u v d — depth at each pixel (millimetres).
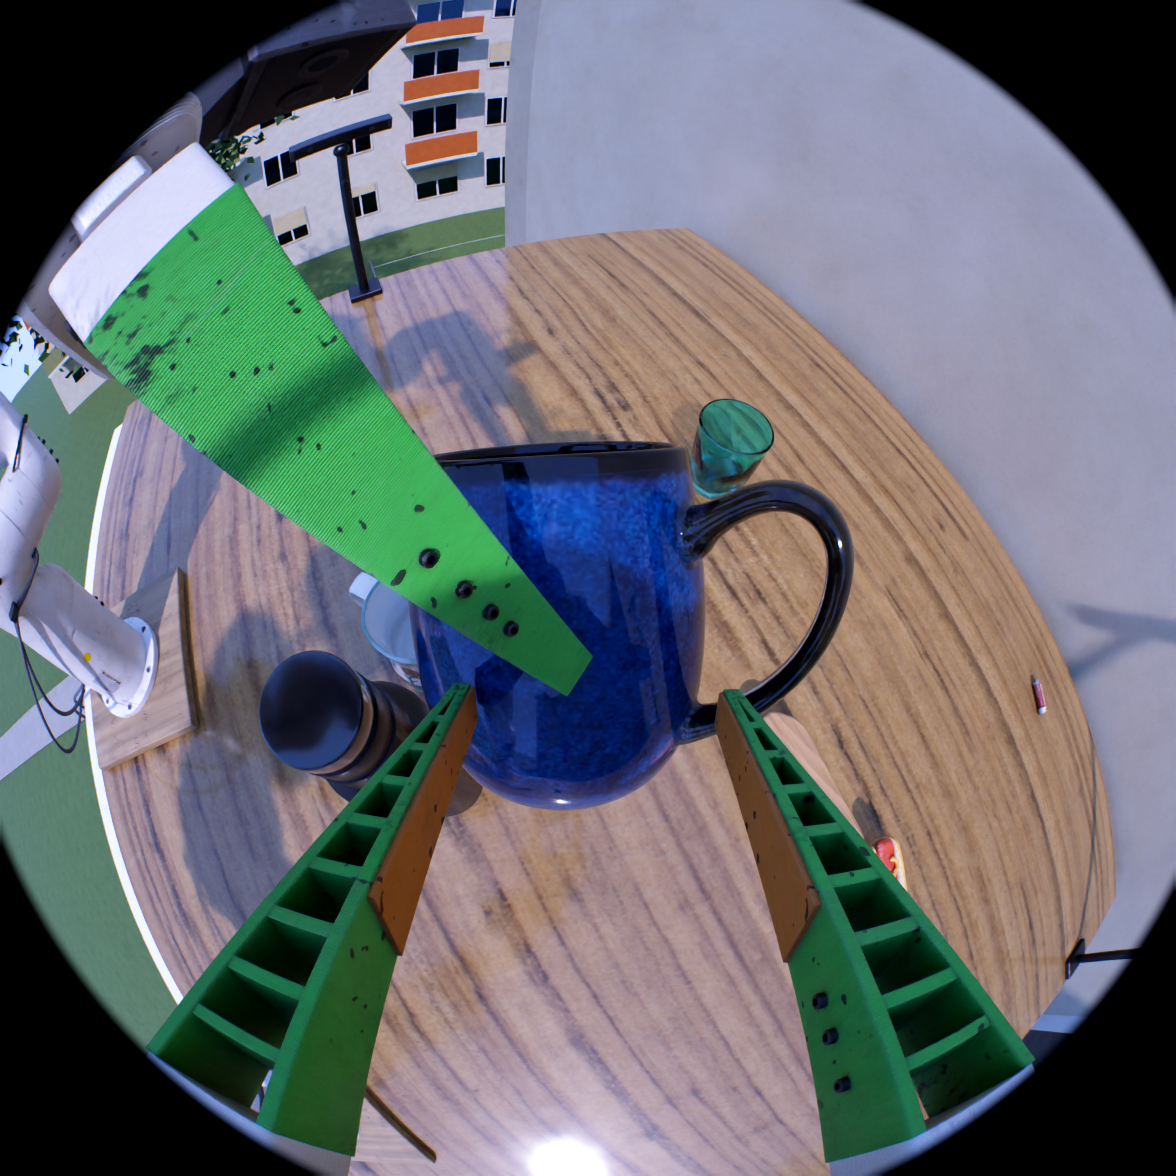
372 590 390
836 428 661
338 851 61
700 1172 205
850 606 528
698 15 429
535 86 1122
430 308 711
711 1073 295
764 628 506
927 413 697
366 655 455
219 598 461
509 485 103
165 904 293
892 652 507
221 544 491
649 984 344
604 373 658
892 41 198
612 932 366
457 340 672
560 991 336
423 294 731
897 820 422
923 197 457
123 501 504
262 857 353
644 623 116
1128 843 355
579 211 1391
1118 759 430
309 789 391
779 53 415
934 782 441
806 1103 261
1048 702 494
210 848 343
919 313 611
